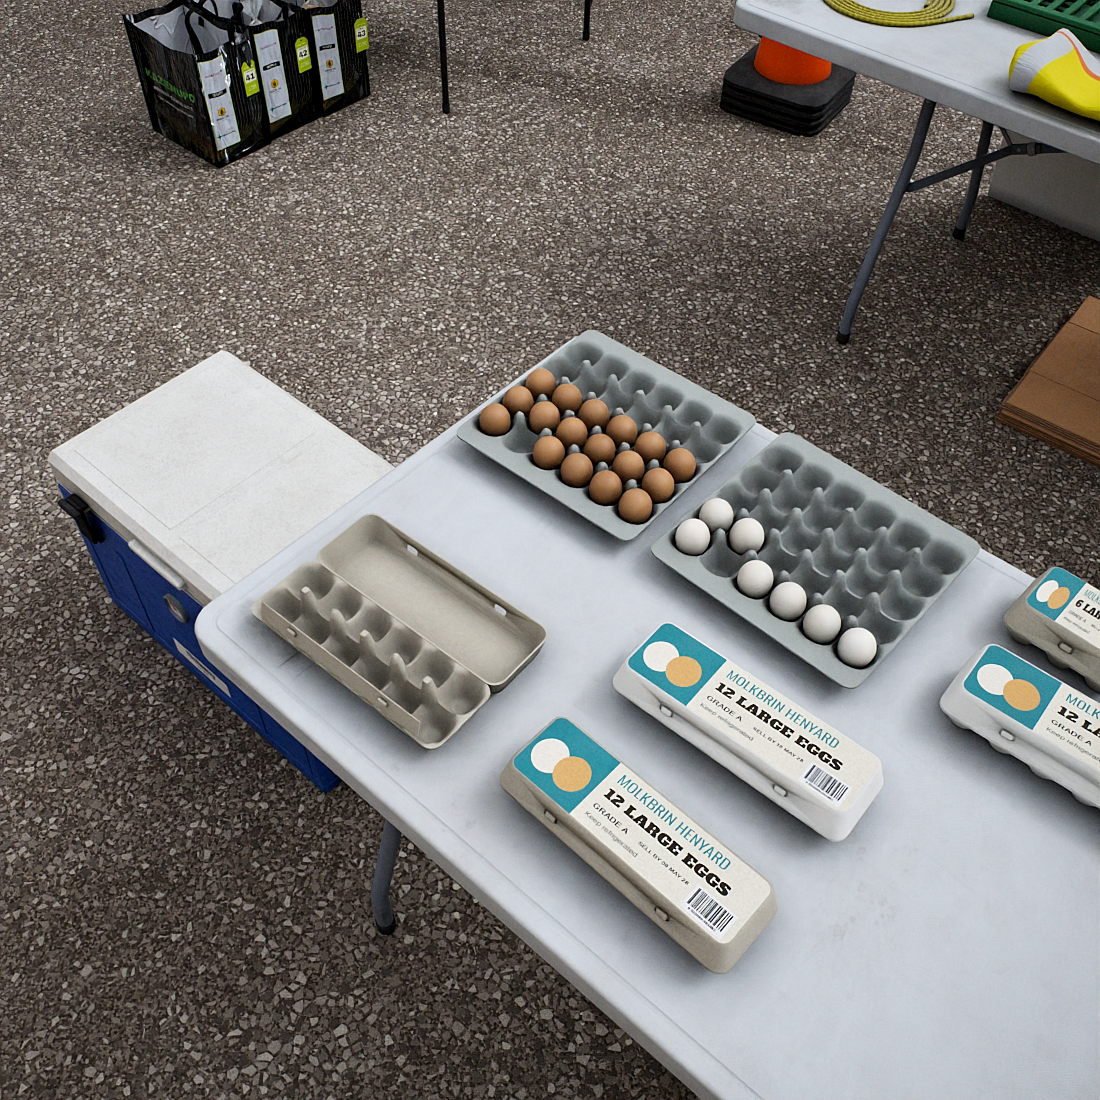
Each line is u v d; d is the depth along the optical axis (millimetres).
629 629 1300
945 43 2305
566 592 1334
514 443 1483
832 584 1309
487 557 1367
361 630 1278
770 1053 994
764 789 1124
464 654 1269
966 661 1280
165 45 3302
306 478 1860
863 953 1055
